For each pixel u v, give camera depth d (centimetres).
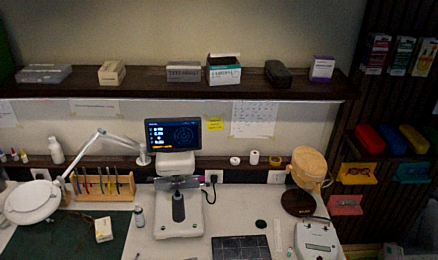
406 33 108.4
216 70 100.3
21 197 95.5
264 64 111.3
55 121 129.7
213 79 101.9
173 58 115.8
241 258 109.1
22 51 112.2
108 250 111.8
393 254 162.1
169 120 96.6
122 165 135.6
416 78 120.4
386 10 103.6
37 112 126.9
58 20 106.2
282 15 107.4
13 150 133.4
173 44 112.6
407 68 116.7
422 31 108.9
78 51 113.2
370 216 168.6
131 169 135.1
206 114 129.4
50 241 113.4
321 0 104.6
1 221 116.8
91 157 139.7
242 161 139.9
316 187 113.3
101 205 129.9
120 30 109.2
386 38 102.2
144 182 141.0
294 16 107.7
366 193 157.4
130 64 116.8
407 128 126.3
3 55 103.8
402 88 122.9
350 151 140.6
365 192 157.0
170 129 97.9
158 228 115.4
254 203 133.0
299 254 108.4
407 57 106.3
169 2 104.1
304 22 109.0
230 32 110.5
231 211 128.9
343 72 120.7
